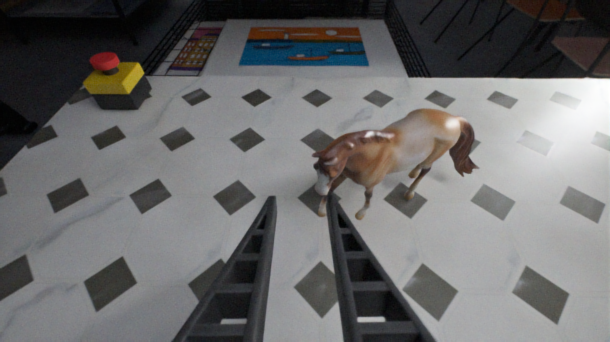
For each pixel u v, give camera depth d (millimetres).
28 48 2384
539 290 272
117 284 279
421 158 252
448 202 341
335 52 1053
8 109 1575
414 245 304
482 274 283
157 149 405
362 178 246
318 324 254
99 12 2246
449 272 284
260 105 473
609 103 470
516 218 325
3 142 1610
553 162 383
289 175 371
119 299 270
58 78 2062
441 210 333
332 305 265
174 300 269
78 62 2218
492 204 338
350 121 444
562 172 371
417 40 2426
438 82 516
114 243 308
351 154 205
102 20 2769
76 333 251
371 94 492
